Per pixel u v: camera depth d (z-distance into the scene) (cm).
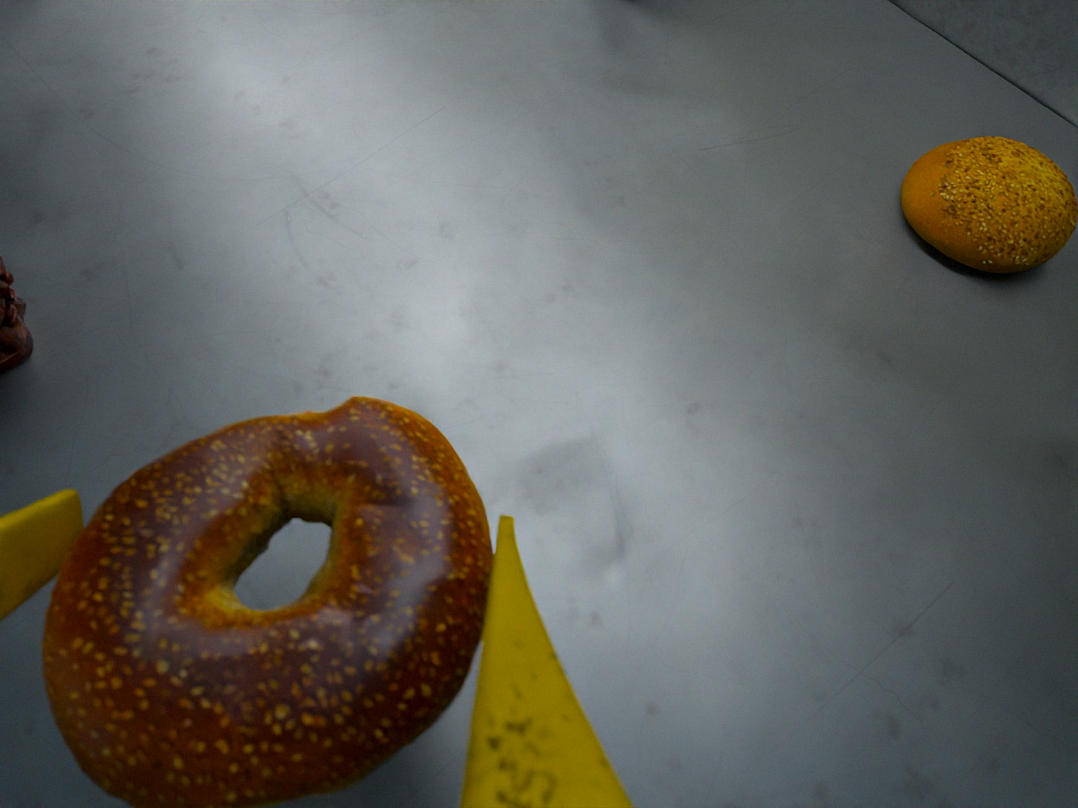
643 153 38.9
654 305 34.2
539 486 29.7
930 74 42.4
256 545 18.7
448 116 40.1
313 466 18.8
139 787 14.9
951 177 34.2
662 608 27.4
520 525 28.9
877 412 31.6
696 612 27.4
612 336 33.3
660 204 37.2
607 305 34.1
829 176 38.4
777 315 34.0
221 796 15.0
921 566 28.4
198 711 15.0
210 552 17.3
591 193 37.5
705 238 36.2
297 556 28.2
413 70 41.8
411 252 35.4
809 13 45.0
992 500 29.8
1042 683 26.4
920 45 43.7
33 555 16.6
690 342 33.2
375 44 42.9
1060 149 39.6
